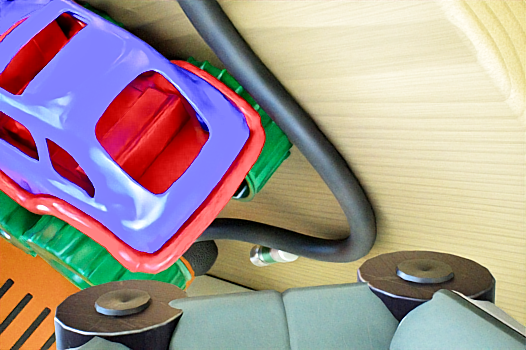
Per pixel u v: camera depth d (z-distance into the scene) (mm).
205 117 259
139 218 251
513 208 246
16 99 243
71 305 83
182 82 254
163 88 289
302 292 84
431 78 216
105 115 286
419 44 207
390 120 249
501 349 71
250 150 274
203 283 625
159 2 284
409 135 249
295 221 389
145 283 88
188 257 475
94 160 240
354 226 312
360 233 315
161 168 272
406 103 234
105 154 240
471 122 222
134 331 77
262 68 267
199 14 250
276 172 350
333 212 346
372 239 323
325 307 83
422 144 248
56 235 270
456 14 191
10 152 266
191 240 263
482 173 240
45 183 262
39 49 296
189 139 276
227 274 591
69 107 238
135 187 247
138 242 255
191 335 79
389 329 82
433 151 248
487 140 224
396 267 90
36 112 240
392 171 277
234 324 80
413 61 215
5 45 256
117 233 253
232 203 432
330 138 287
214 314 81
